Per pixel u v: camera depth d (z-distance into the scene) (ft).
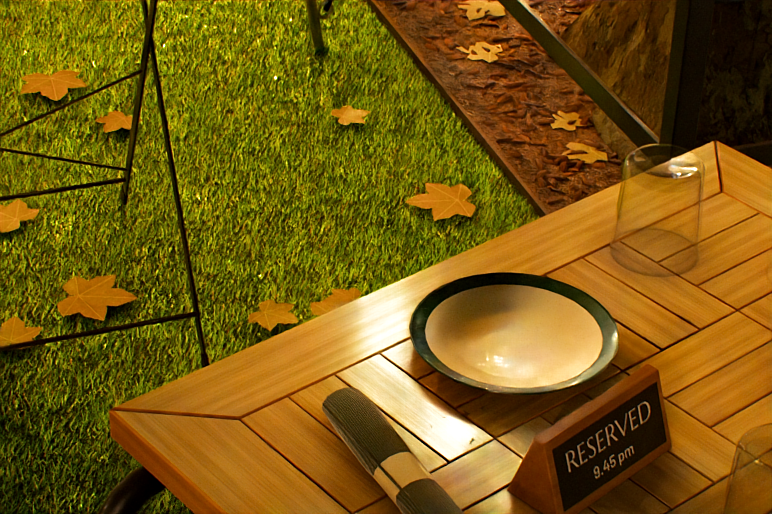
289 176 10.264
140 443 4.381
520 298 4.852
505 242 5.157
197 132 10.725
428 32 11.786
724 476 4.293
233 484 4.226
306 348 4.695
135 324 8.435
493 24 11.872
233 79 11.235
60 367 8.681
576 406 4.510
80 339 8.866
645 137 8.821
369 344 4.717
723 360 4.691
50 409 8.423
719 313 4.875
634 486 4.248
